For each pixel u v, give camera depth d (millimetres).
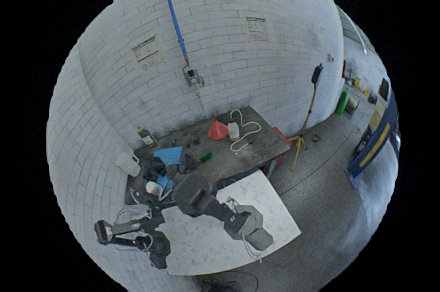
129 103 654
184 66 614
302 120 1559
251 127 839
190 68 674
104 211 315
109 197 429
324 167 1241
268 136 749
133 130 821
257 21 486
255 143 732
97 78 353
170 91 741
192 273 271
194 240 433
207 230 472
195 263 326
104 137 564
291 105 1240
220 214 243
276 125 1417
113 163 611
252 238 371
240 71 797
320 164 1298
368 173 682
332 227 612
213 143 803
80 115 281
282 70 865
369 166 734
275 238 373
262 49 685
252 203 538
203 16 406
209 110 974
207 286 414
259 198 548
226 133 825
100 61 281
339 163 1165
